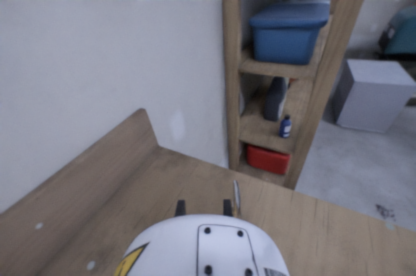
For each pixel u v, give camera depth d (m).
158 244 0.071
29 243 0.279
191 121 0.694
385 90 1.475
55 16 0.266
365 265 0.271
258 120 1.194
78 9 0.289
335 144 1.641
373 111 1.605
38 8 0.249
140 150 0.446
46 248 0.302
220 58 0.791
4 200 0.264
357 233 0.303
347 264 0.274
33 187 0.291
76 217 0.336
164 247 0.068
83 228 0.349
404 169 1.392
